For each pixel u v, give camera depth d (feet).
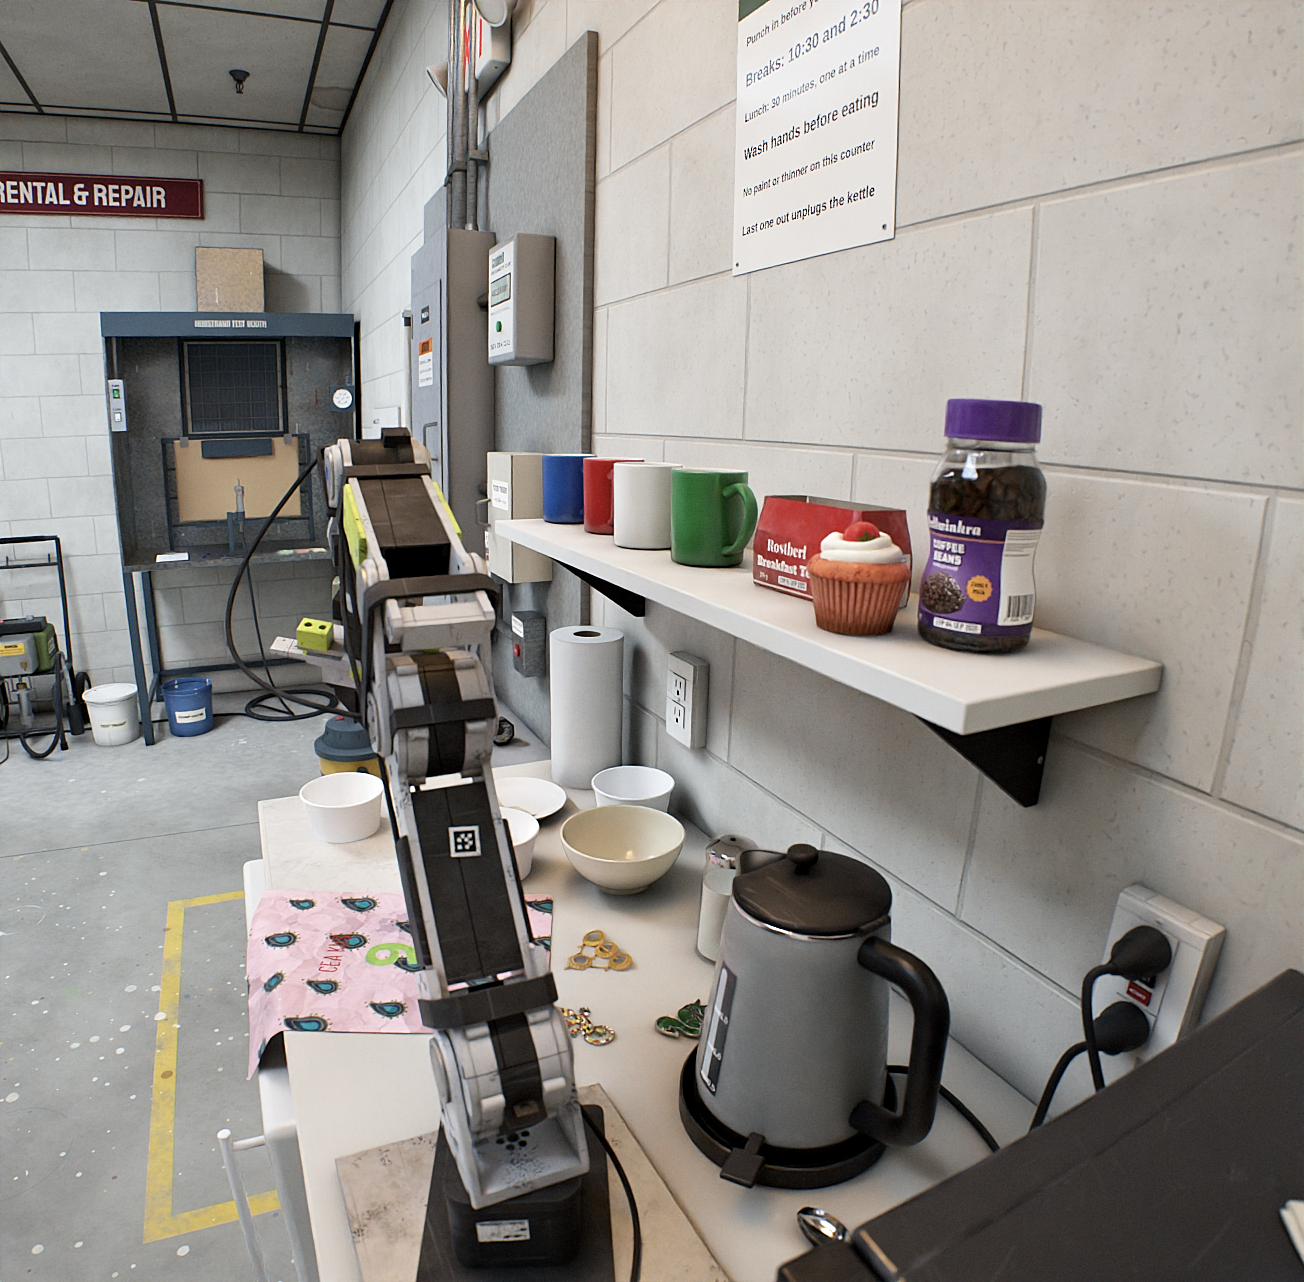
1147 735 1.812
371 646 1.774
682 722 3.732
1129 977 1.684
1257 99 1.400
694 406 3.538
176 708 12.407
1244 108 1.425
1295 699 1.496
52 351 12.186
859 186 2.458
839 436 2.716
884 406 2.506
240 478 13.095
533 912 3.122
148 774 11.129
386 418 10.183
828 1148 1.922
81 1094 5.502
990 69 1.956
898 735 2.603
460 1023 1.542
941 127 2.136
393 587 1.702
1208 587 1.647
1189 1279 0.798
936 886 2.493
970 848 2.355
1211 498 1.619
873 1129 1.858
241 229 12.984
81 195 11.765
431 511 2.021
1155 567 1.758
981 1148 2.011
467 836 1.788
